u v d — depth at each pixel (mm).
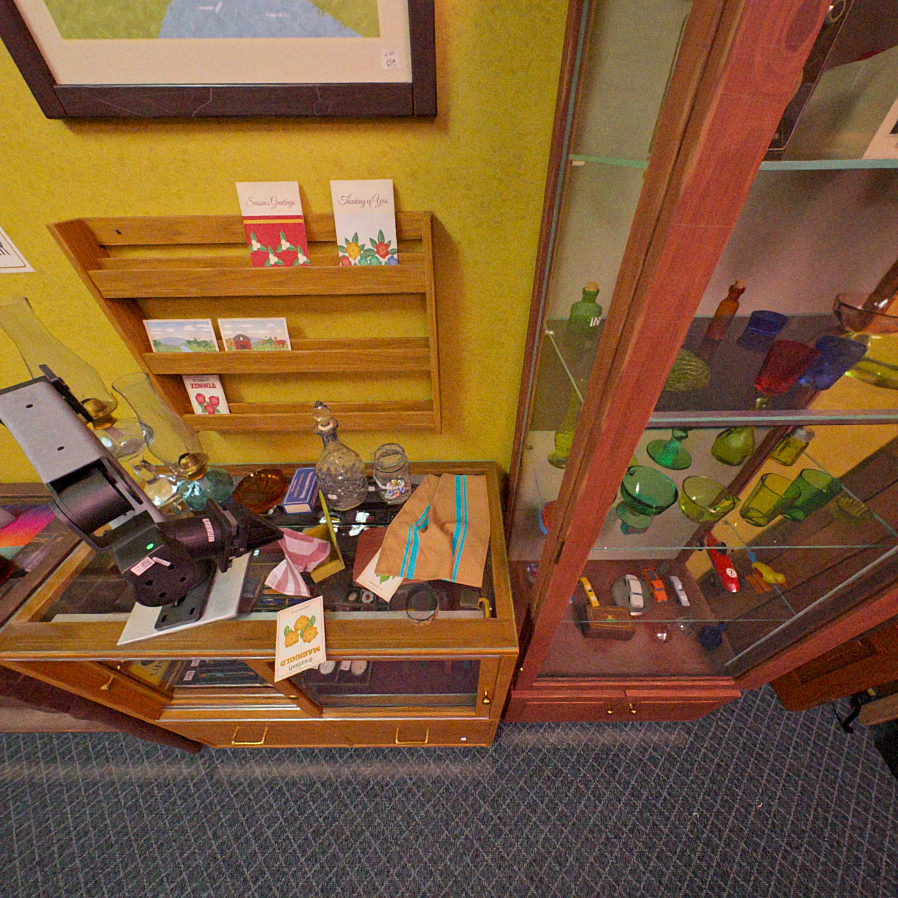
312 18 434
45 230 590
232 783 1140
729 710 1264
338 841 1041
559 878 982
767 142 204
